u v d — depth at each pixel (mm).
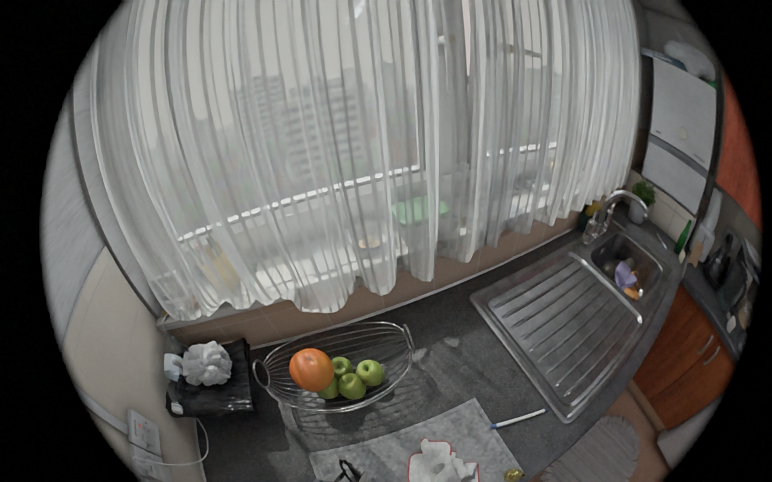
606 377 391
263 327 551
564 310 607
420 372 522
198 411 292
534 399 417
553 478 597
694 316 433
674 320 573
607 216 806
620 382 363
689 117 403
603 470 465
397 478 308
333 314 616
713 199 404
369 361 485
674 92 434
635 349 417
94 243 197
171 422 242
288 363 545
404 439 386
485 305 660
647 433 477
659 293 527
